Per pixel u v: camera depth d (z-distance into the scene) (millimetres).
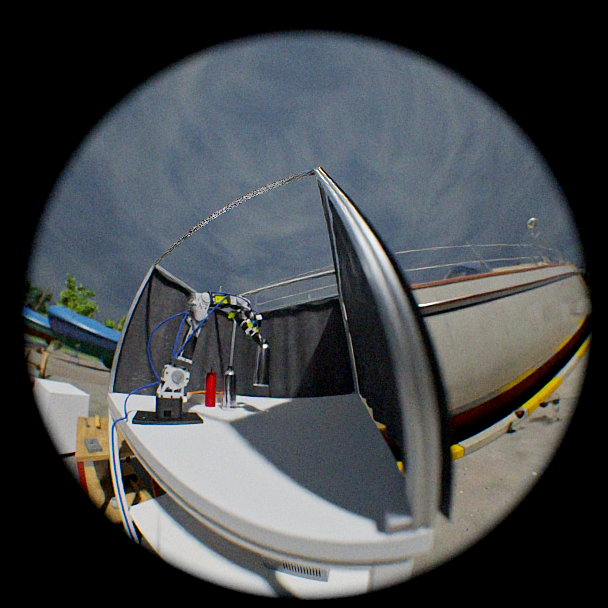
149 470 90
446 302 943
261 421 392
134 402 279
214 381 580
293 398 902
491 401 606
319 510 67
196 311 430
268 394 986
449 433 55
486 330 733
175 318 733
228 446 200
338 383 895
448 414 61
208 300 486
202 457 141
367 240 147
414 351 88
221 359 1079
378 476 104
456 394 735
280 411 538
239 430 296
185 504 62
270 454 189
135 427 142
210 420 339
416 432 63
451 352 825
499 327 677
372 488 86
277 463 161
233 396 536
